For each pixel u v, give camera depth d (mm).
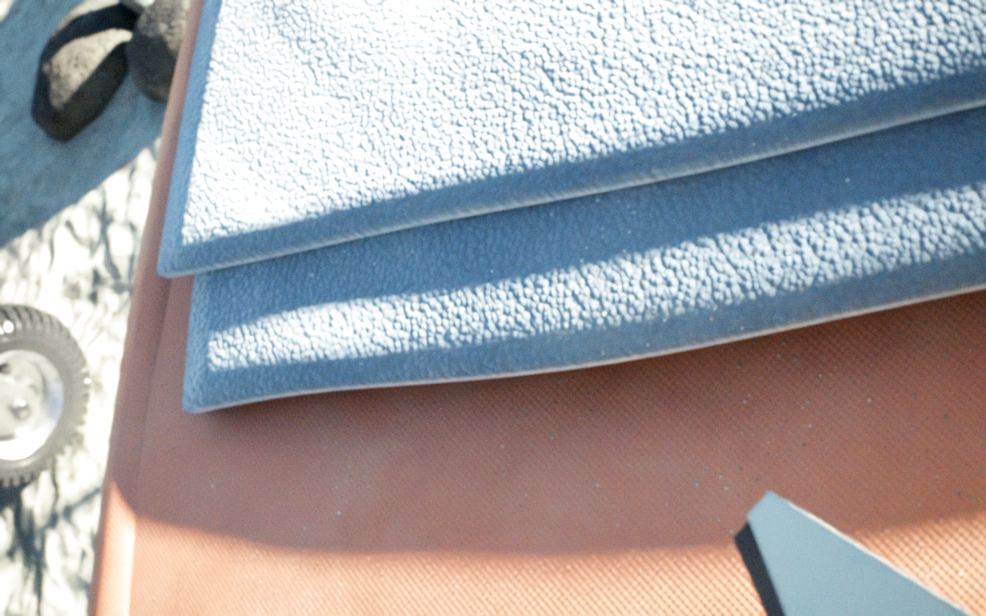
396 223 258
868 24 205
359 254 268
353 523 264
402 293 257
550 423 245
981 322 200
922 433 200
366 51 284
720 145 215
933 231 191
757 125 212
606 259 229
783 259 207
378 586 255
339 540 264
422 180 257
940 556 191
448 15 272
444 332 247
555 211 240
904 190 197
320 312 269
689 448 226
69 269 1325
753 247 211
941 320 205
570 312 230
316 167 279
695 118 221
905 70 197
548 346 231
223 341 288
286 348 272
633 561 224
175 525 293
